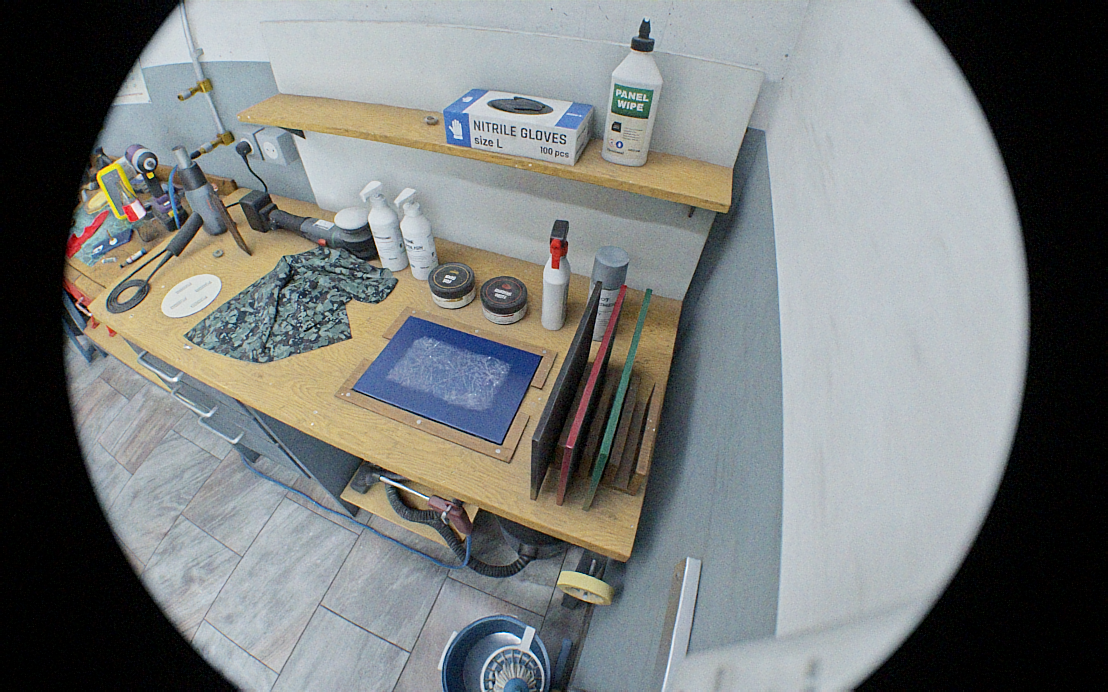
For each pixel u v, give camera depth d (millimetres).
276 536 1364
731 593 285
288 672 1079
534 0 659
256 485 1483
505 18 694
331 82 864
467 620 1235
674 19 612
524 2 666
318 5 774
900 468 157
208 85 992
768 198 538
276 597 1229
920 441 149
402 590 1283
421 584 1300
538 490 621
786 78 591
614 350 853
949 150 168
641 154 679
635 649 501
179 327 847
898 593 129
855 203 270
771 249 462
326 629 1182
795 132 474
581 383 693
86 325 1683
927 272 173
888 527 151
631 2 616
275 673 1069
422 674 1122
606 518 626
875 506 165
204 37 907
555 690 907
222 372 774
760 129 681
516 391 765
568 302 944
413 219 869
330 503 1462
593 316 683
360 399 744
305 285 894
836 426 221
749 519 302
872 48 280
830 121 356
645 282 958
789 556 224
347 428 710
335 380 777
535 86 735
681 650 321
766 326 406
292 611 1207
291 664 1097
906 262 193
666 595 455
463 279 902
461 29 703
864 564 157
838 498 196
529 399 766
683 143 717
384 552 1361
